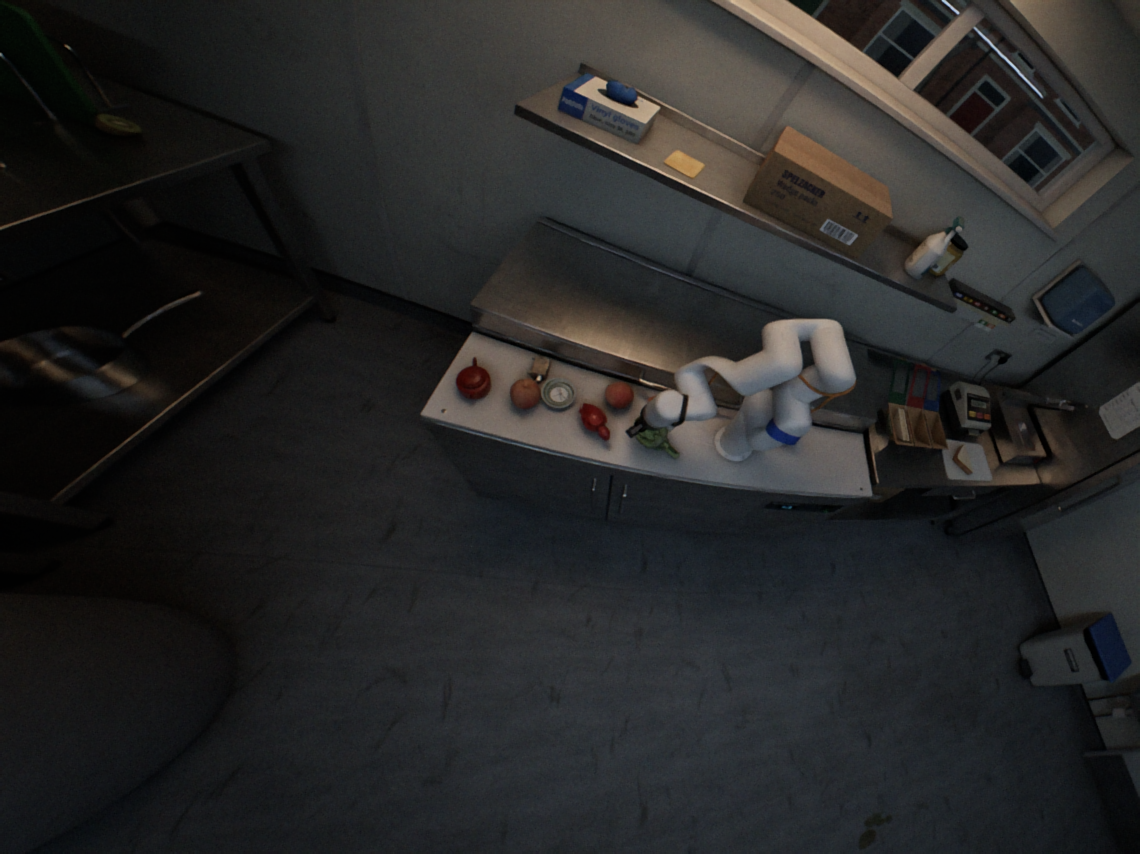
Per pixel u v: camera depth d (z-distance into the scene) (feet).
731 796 2.057
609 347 2.657
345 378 1.695
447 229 2.246
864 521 6.127
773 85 2.850
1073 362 7.226
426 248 2.222
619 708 2.105
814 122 3.228
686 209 3.394
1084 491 6.075
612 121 2.009
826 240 3.300
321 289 1.539
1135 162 4.573
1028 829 3.213
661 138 2.470
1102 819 3.774
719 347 3.630
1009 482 6.063
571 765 1.441
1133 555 6.944
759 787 2.292
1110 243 5.608
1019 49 3.583
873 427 4.907
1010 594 7.592
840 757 3.105
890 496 6.412
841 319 5.259
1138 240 5.733
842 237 3.320
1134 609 6.339
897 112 3.292
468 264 2.602
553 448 2.020
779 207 2.948
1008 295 5.838
